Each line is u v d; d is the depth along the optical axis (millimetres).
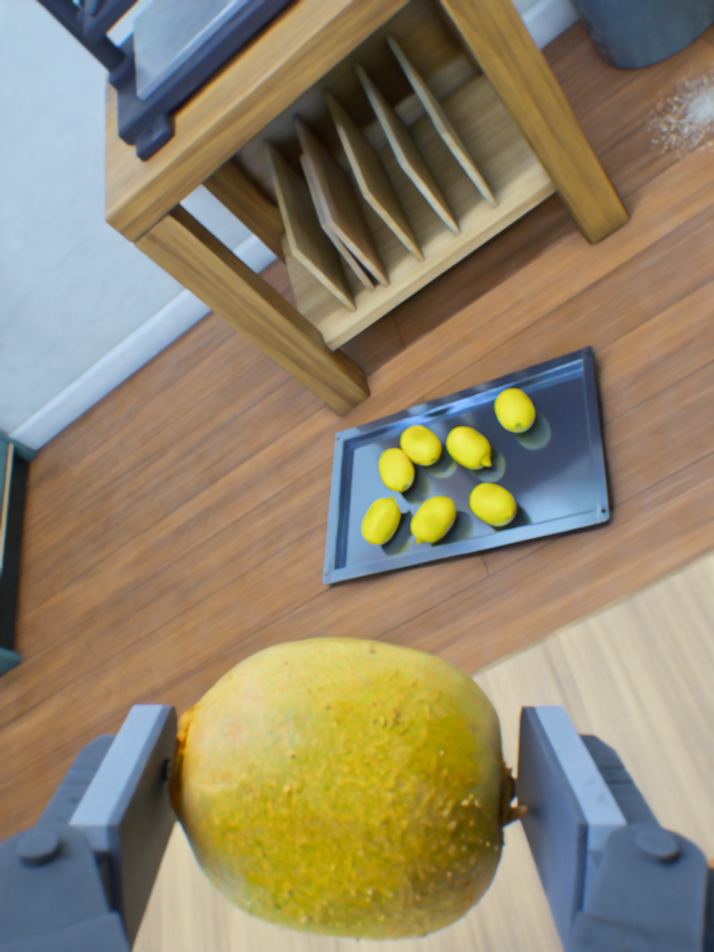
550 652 237
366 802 117
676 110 1498
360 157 1513
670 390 1246
